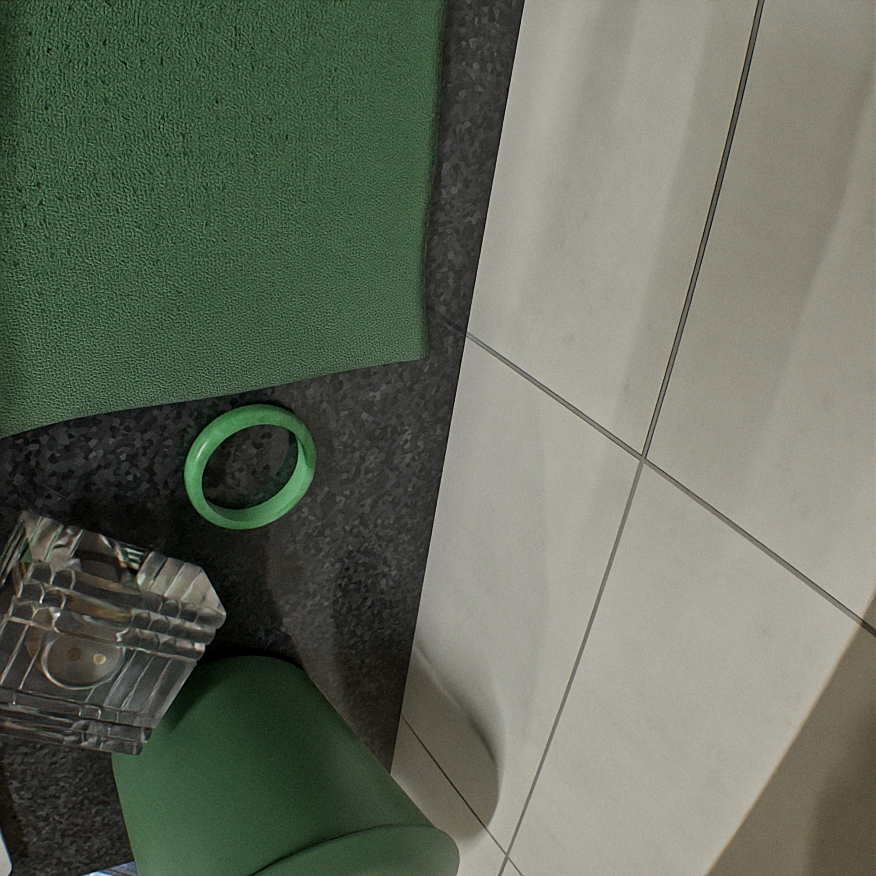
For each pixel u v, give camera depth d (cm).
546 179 36.6
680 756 34.4
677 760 34.6
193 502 38.5
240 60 30.0
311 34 31.0
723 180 28.3
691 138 29.2
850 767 26.7
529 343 39.6
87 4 25.5
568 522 39.0
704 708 32.8
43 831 44.7
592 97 33.2
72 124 27.7
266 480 41.6
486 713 48.0
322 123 33.3
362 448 44.0
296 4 29.9
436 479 48.3
